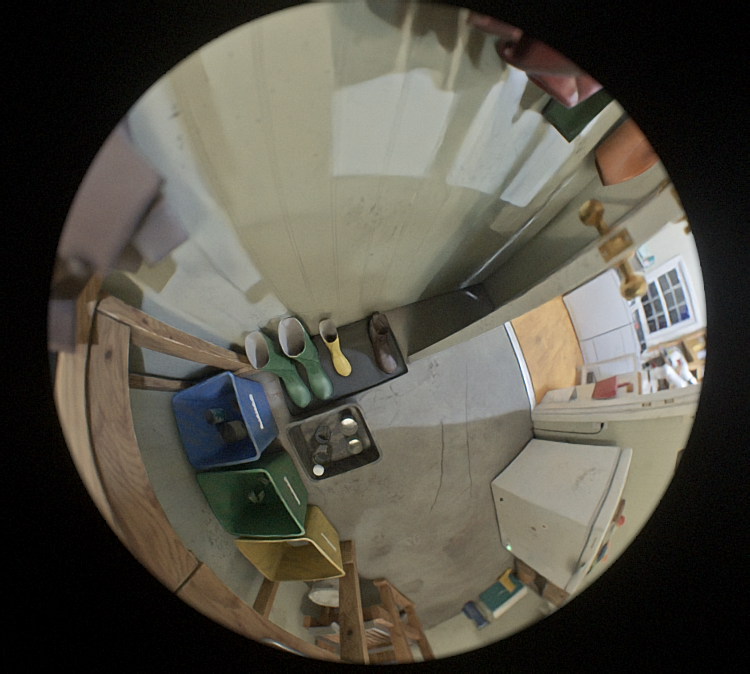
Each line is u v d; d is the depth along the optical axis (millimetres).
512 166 222
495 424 886
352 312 809
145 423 222
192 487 290
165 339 198
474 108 101
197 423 480
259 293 396
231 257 249
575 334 1397
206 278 248
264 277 354
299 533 335
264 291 400
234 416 649
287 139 118
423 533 594
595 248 93
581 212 102
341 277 507
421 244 490
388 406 841
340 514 602
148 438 205
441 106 107
